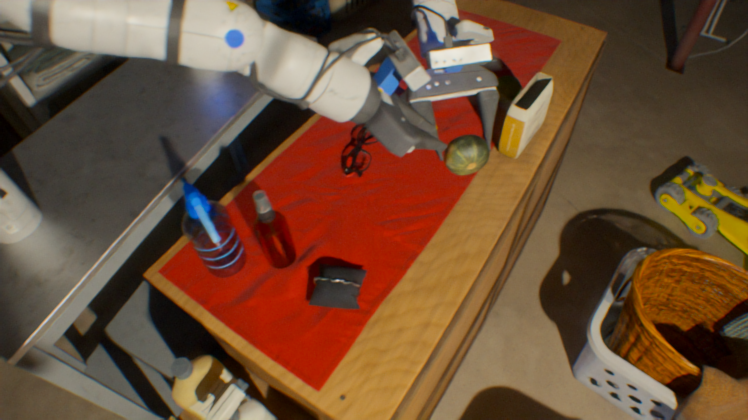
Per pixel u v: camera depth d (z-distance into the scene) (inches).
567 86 40.97
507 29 47.85
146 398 46.46
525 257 68.05
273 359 24.75
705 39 112.45
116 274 67.00
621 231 70.72
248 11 15.25
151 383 47.60
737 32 115.50
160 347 46.41
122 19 13.31
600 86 96.75
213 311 26.69
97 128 36.39
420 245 29.57
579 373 53.53
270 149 84.56
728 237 66.14
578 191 76.48
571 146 83.87
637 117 89.71
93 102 38.96
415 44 45.75
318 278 26.86
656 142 84.65
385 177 33.59
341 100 19.38
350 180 33.34
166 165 33.06
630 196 75.55
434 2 25.52
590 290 63.97
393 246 29.62
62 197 31.21
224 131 36.02
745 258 66.45
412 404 29.58
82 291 26.86
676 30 115.33
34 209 29.27
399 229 30.43
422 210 31.52
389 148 20.92
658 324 55.54
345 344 25.32
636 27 115.66
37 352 24.63
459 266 28.57
